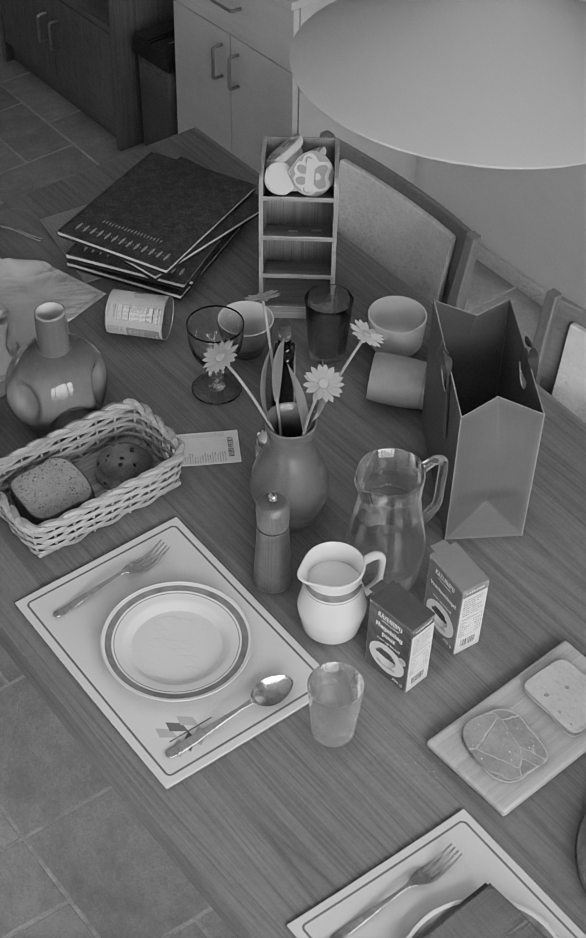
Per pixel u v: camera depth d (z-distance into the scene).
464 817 1.811
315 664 1.986
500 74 1.312
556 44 1.331
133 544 2.138
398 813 1.822
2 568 2.108
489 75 1.312
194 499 2.211
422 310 2.419
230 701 1.940
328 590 1.927
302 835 1.798
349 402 2.367
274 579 2.057
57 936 2.488
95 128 4.366
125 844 2.630
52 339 2.190
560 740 1.885
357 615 1.976
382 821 1.813
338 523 2.179
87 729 1.909
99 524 2.149
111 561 2.114
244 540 2.153
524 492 2.098
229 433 2.313
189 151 2.897
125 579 2.090
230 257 2.642
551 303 2.391
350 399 2.373
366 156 2.704
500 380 2.273
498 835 1.797
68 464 2.186
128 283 2.577
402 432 2.319
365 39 1.373
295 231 2.451
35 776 2.733
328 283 2.578
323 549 1.981
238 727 1.910
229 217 2.626
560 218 3.557
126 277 2.570
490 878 1.747
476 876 1.749
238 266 2.623
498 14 1.327
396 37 1.352
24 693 2.873
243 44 3.569
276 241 2.564
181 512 2.191
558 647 1.996
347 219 2.785
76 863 2.598
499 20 1.325
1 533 2.157
